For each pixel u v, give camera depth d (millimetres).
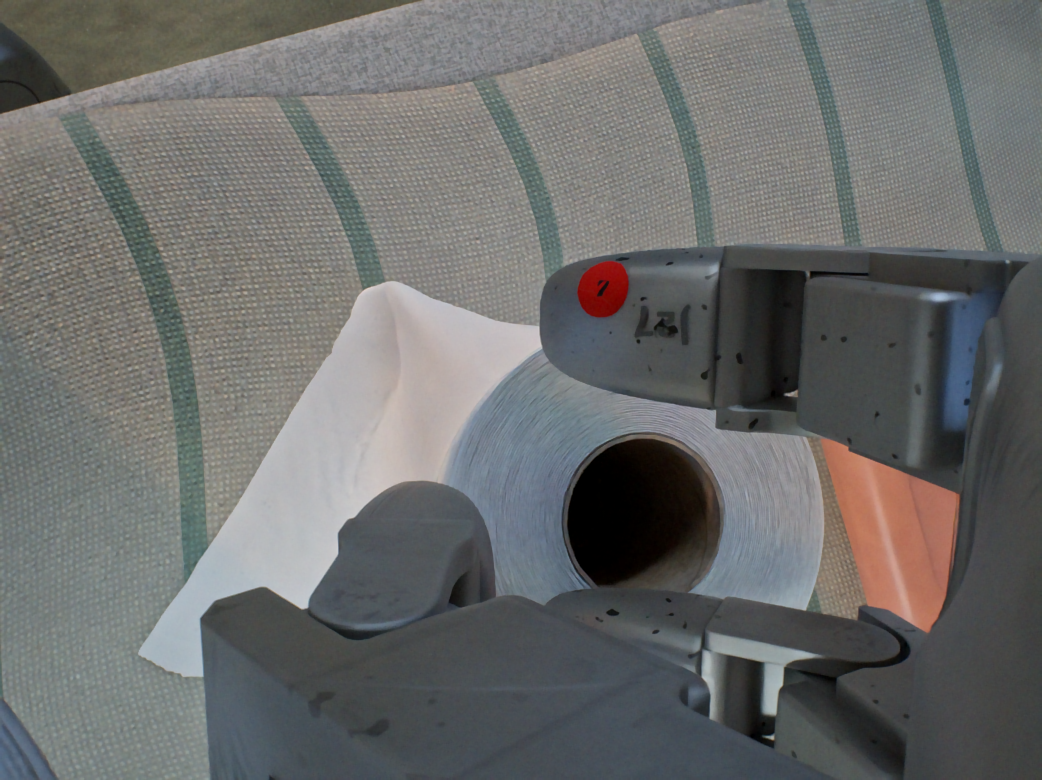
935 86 282
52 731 206
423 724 58
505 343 182
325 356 229
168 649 213
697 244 257
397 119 239
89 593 211
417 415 202
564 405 170
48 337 213
